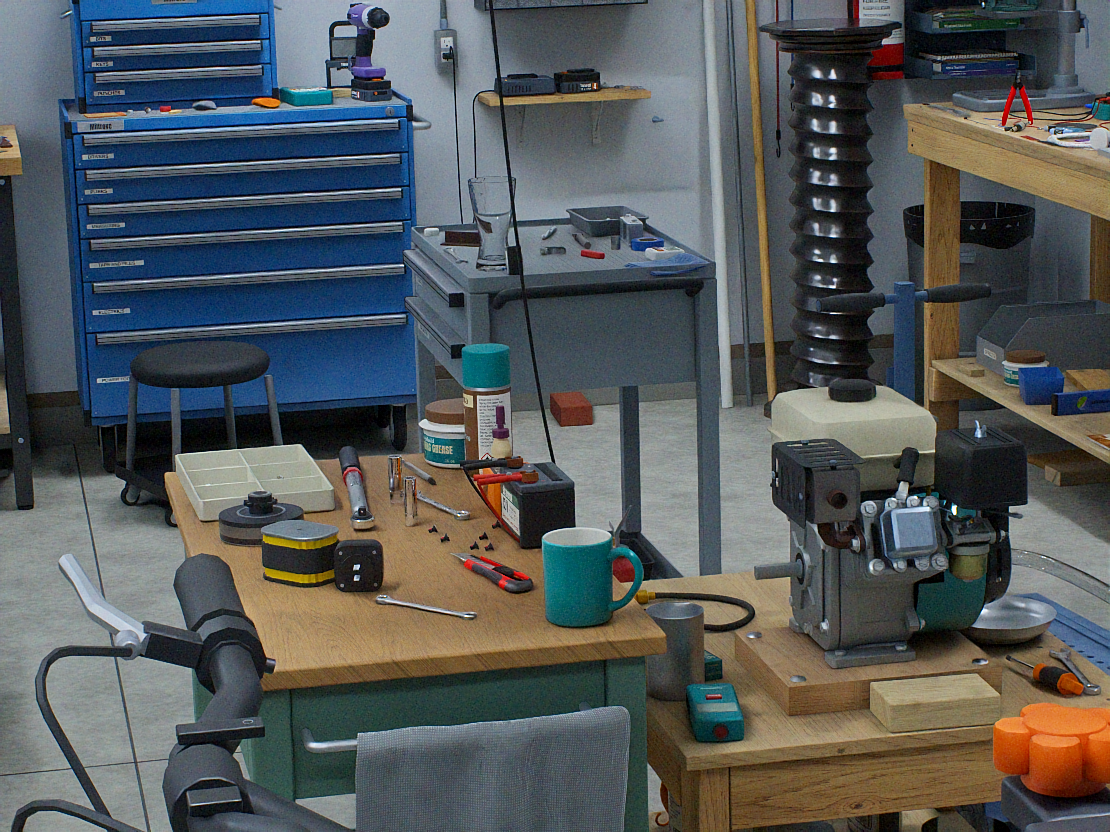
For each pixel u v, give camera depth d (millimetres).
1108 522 6452
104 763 4992
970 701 3301
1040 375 6819
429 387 5527
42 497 6986
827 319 7517
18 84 7357
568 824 2965
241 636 1325
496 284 4868
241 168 7026
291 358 7183
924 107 7137
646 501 6771
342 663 2910
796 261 7578
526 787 2944
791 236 7913
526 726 2935
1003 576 3482
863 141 7450
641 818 3041
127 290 7028
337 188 7116
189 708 5288
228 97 7143
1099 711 1267
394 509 3550
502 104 3332
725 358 7772
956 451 3296
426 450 3782
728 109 7794
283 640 2996
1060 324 7056
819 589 3440
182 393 7141
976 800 3350
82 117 7002
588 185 7753
